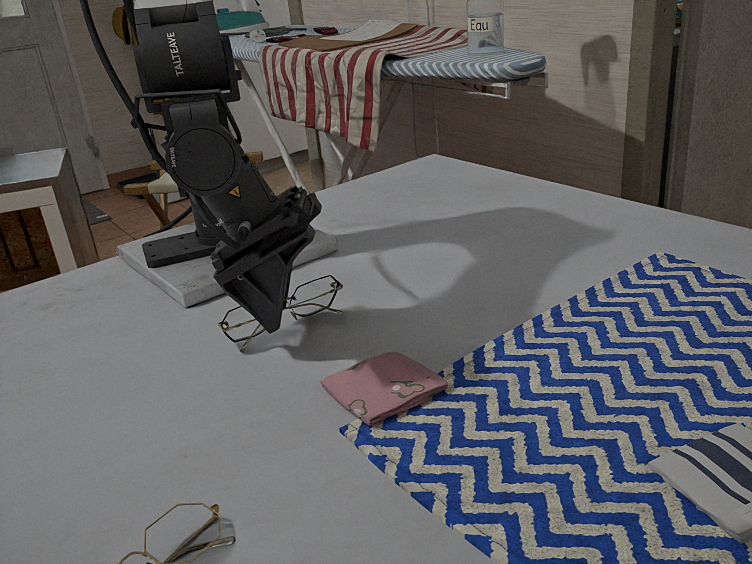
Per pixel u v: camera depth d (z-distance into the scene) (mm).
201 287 805
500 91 1837
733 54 1578
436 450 537
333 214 1033
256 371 668
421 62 1421
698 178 1655
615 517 463
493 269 820
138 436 595
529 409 572
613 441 529
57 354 733
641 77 1489
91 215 3499
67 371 701
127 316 796
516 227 926
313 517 492
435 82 2029
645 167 1562
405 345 686
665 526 453
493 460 522
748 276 749
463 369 632
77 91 3674
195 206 607
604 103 1595
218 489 527
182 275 840
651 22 1432
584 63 1603
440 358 660
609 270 790
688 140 1586
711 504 455
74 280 901
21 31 3438
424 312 742
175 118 542
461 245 890
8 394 673
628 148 1571
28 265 2334
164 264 870
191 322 769
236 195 632
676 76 1548
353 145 1556
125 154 3917
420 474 515
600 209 955
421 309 748
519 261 833
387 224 978
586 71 1606
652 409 559
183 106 548
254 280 665
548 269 807
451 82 1975
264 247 709
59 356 729
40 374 700
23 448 595
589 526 458
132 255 911
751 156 1758
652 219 909
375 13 2147
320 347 697
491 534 459
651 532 449
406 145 2237
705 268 765
